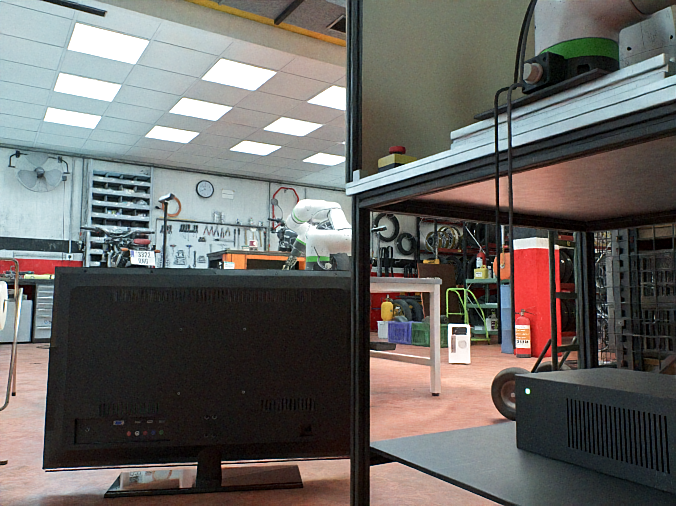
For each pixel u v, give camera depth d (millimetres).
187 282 1844
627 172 1170
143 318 1808
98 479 1867
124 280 1819
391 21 1561
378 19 1539
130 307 1805
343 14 4567
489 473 1170
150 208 8955
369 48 1516
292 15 4593
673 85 758
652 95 780
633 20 946
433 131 1613
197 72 5614
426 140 1597
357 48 1467
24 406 3151
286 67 5470
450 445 1392
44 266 8406
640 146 978
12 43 5058
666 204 1544
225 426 1817
